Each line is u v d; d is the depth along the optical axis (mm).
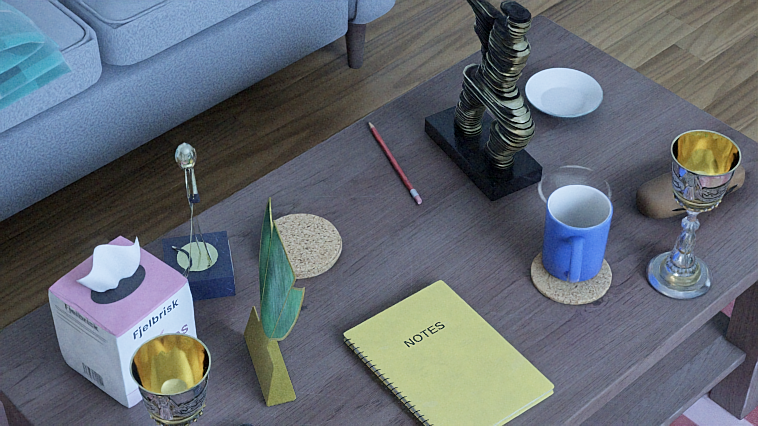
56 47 2050
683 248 1735
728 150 1655
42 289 2349
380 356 1664
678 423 2150
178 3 2239
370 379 1654
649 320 1723
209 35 2373
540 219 1849
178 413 1406
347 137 1963
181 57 2348
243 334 1703
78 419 1609
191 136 2630
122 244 1635
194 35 2361
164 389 1447
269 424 1606
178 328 1622
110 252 1574
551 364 1672
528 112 1807
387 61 2796
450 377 1642
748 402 2130
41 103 2144
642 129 1980
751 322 2027
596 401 1641
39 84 2030
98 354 1587
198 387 1395
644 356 1682
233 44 2419
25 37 1979
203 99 2439
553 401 1632
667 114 2003
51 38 2140
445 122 1948
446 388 1630
